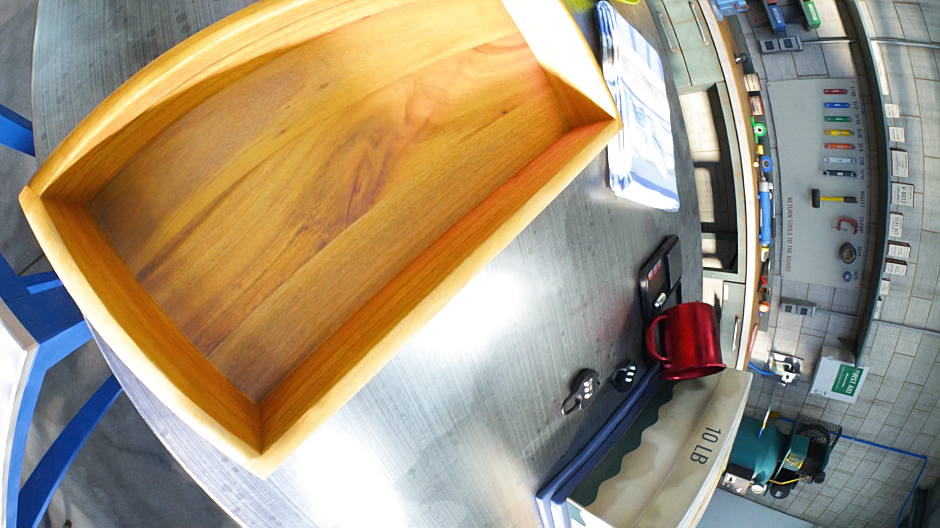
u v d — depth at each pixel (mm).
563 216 251
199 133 110
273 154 130
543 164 192
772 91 973
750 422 1599
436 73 166
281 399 133
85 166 66
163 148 102
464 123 181
